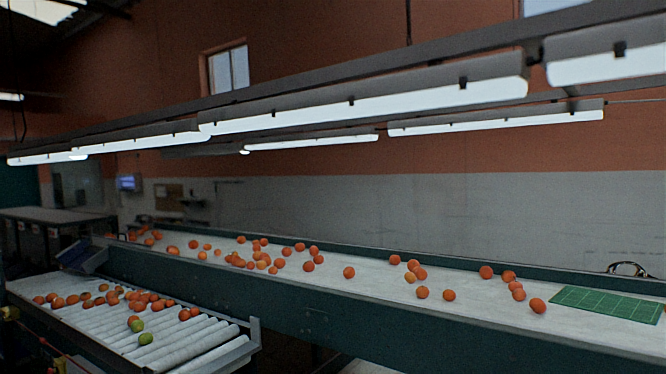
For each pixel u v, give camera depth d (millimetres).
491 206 3384
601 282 1470
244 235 2718
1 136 6381
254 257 2102
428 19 3560
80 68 8175
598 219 2922
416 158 3765
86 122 7402
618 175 2822
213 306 1893
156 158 6679
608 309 1278
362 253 2124
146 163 6901
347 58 4132
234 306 1791
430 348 1206
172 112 1605
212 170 5753
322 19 4279
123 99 7181
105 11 6372
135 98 6912
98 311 1957
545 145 3086
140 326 1695
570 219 3032
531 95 1898
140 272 2317
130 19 6700
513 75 789
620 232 2848
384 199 4026
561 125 3007
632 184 2778
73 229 7242
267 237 2576
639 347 1037
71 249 2762
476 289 1529
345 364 2133
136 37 6689
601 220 2911
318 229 4613
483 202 3422
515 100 1943
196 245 2493
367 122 2475
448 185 3599
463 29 3381
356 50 4055
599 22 722
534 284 1552
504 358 1072
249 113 1279
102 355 1469
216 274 1852
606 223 2894
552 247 3127
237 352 1579
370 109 1015
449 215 3621
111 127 1948
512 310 1314
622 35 680
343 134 2563
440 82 883
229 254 2317
